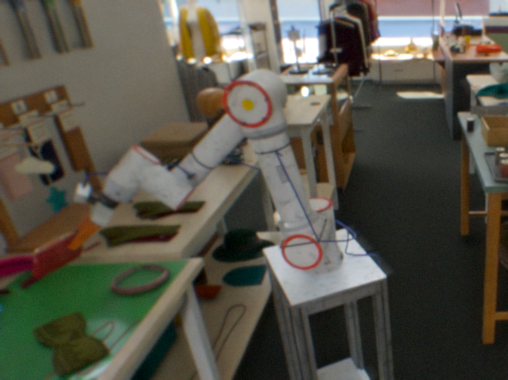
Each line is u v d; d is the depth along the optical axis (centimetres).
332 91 378.1
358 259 163.4
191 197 188.7
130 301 127.5
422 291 288.7
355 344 204.0
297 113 307.6
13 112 151.5
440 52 717.4
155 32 257.3
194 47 597.6
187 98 291.9
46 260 122.1
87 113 201.4
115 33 222.5
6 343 112.9
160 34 262.3
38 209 173.6
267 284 256.7
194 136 230.9
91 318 121.2
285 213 133.0
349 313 195.6
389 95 780.3
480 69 523.4
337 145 398.5
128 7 233.5
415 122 632.0
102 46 212.8
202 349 154.3
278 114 122.4
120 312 123.3
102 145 210.3
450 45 565.3
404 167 480.1
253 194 420.1
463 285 294.3
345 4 638.9
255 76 119.5
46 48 180.2
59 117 167.0
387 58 836.6
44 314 122.7
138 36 241.1
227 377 196.7
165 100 265.0
